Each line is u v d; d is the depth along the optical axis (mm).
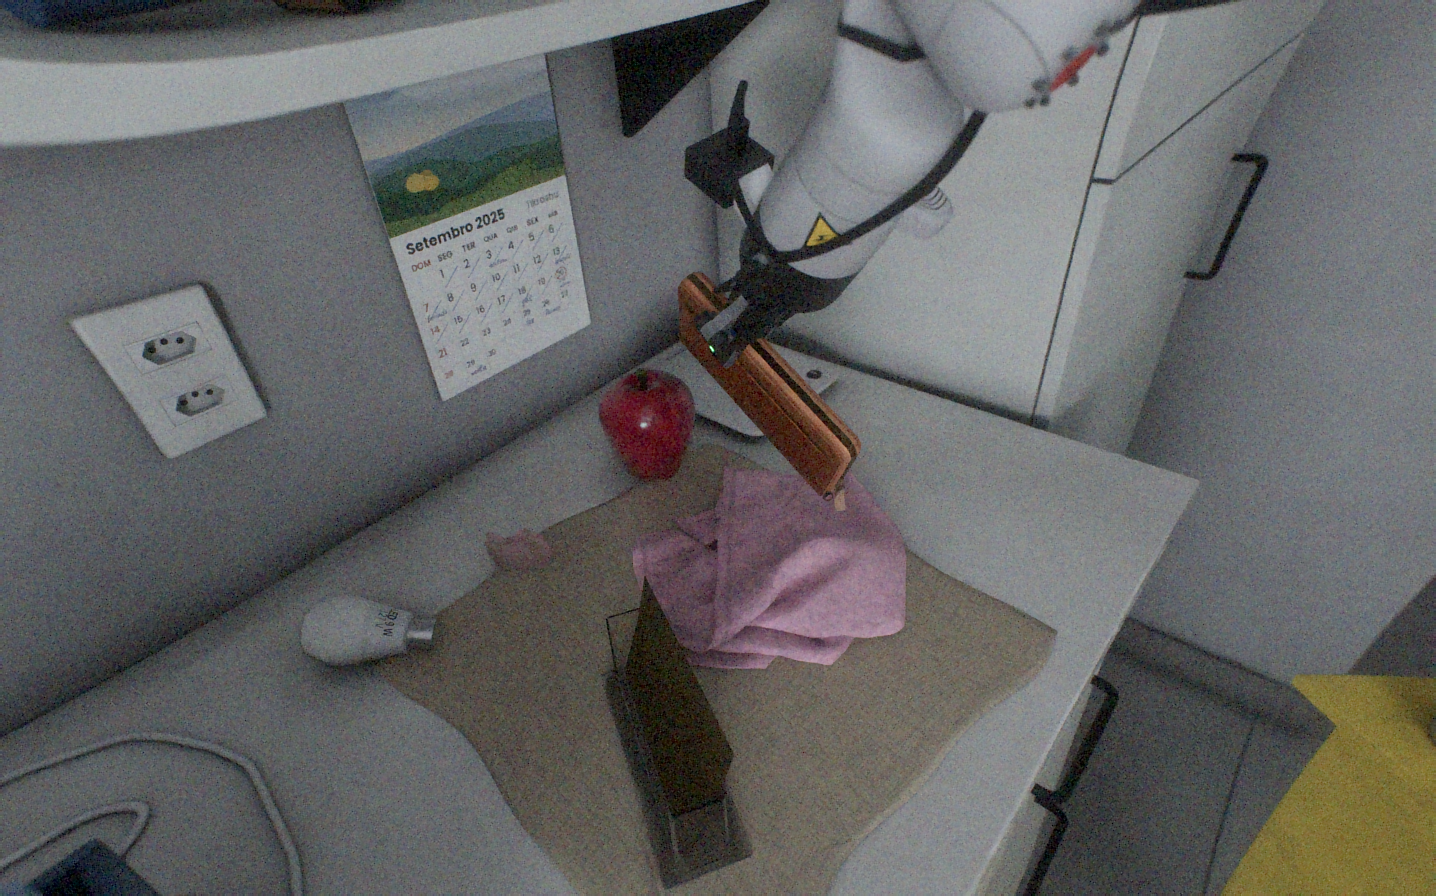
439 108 680
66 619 615
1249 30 818
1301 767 1455
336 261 664
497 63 454
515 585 694
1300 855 686
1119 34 641
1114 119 670
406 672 625
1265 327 1203
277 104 376
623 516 759
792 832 497
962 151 357
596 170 842
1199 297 1236
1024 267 781
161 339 586
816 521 710
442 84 674
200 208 577
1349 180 1081
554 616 661
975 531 706
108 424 584
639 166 888
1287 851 697
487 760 555
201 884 509
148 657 663
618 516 760
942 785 516
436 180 701
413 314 733
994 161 749
